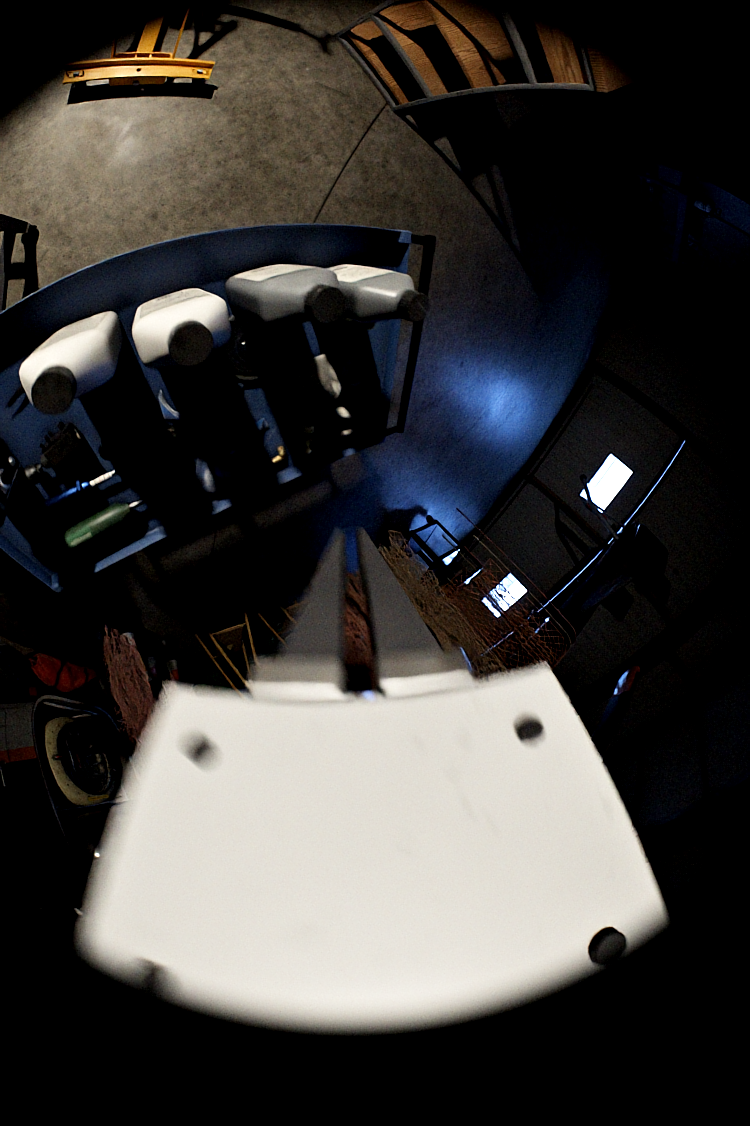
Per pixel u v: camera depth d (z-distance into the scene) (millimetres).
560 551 5337
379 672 69
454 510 4581
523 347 2472
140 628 2010
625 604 4218
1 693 1182
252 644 2178
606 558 1909
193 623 2437
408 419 2249
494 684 53
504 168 892
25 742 575
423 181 881
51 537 387
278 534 2297
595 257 1967
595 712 4397
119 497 459
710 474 2772
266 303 260
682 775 1450
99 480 393
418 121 575
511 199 1106
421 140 674
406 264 431
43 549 366
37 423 277
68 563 452
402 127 596
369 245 397
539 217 1294
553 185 1057
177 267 277
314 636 86
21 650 1220
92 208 391
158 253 247
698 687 2493
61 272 482
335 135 573
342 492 2417
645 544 1202
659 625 3581
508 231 1321
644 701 3524
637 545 1198
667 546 3565
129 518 501
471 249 1341
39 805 381
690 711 2436
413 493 3226
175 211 585
